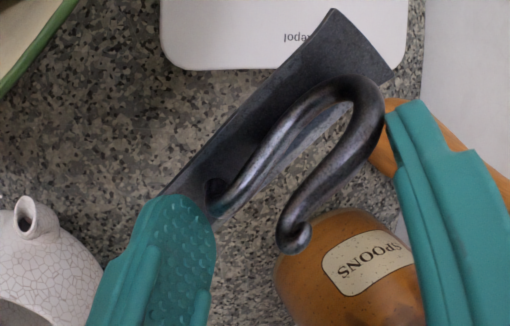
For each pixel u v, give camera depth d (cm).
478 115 21.9
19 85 15.7
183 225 9.6
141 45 17.7
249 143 11.3
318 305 20.7
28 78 15.8
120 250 22.2
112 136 19.1
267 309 30.0
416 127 6.2
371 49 10.0
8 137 16.4
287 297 24.2
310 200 7.2
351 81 8.4
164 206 9.2
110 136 19.1
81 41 16.3
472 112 22.5
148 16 17.2
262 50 18.5
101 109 18.3
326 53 10.0
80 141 18.5
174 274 8.4
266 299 29.3
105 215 20.8
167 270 8.3
